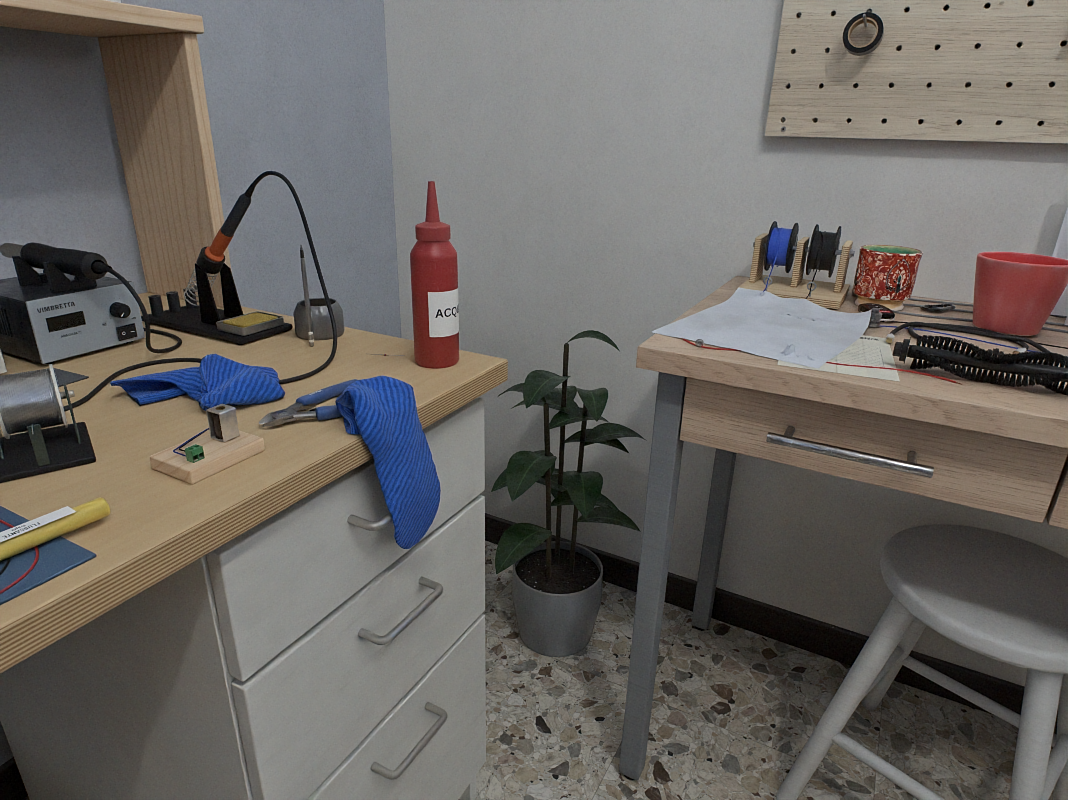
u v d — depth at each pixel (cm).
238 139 119.1
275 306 133.7
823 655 140.8
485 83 137.3
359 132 143.9
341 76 136.6
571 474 126.7
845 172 111.5
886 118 104.3
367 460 61.6
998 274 88.1
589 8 122.8
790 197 116.8
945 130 101.2
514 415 161.1
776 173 116.6
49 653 75.9
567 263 141.4
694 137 121.2
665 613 152.4
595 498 120.3
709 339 86.4
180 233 99.4
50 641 39.4
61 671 75.9
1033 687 83.0
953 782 114.1
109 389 69.4
